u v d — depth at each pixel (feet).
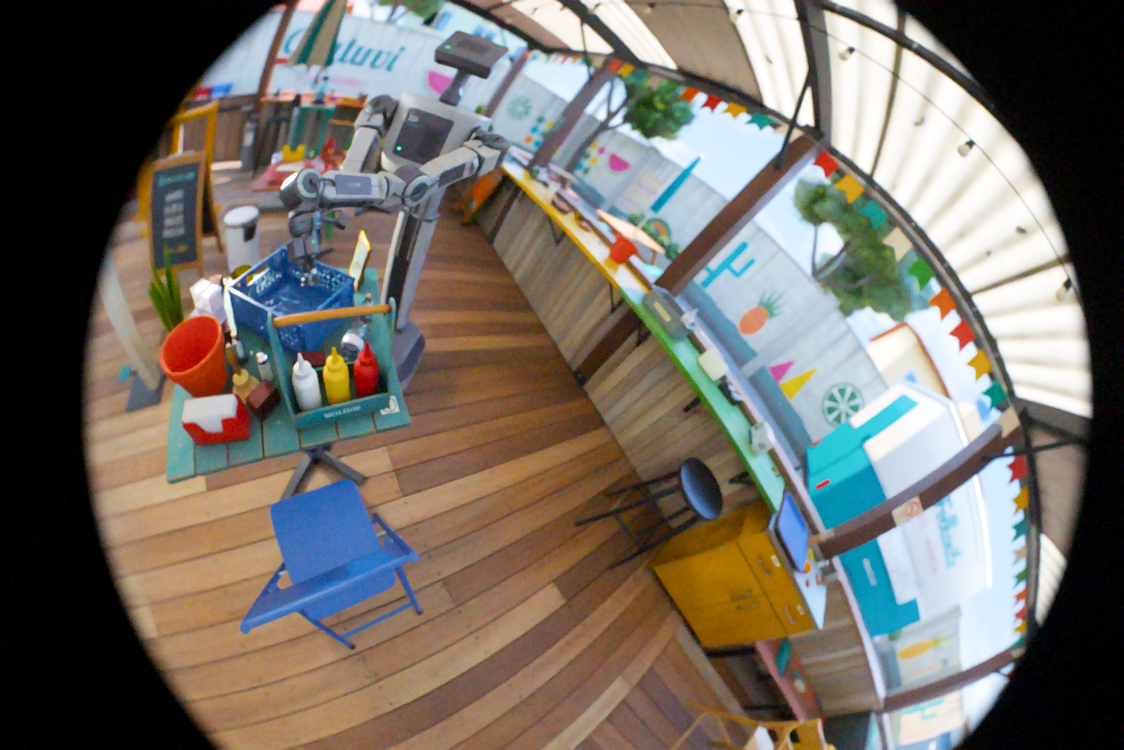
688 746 3.073
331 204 1.070
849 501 8.157
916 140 1.195
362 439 3.789
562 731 2.663
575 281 7.319
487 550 4.084
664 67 4.788
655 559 5.707
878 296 16.450
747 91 3.742
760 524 4.034
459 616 3.214
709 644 4.629
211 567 1.217
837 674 3.555
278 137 3.530
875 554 7.326
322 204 0.998
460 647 2.925
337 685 1.600
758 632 3.867
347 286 1.970
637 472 7.096
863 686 2.916
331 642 1.932
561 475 5.806
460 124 1.783
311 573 1.544
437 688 2.359
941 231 2.074
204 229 1.839
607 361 7.120
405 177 1.510
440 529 3.843
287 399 1.259
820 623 3.101
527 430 5.958
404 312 4.100
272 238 3.901
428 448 4.461
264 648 1.240
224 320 1.244
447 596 3.302
